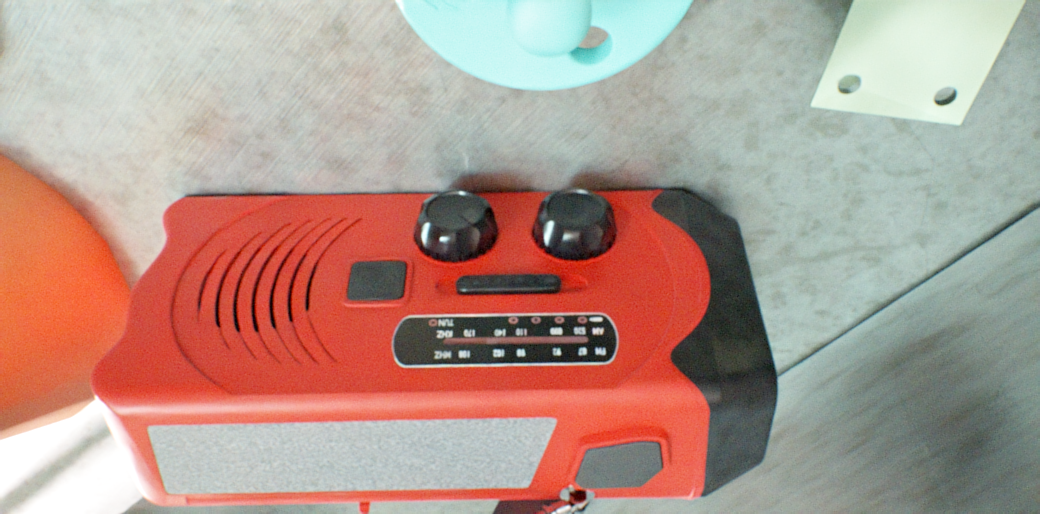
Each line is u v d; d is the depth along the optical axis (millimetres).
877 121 214
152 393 183
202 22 196
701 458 192
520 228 215
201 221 217
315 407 183
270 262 209
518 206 221
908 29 183
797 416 255
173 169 220
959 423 218
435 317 196
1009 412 210
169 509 308
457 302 199
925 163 221
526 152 218
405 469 193
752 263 241
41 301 222
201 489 196
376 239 213
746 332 194
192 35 198
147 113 211
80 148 216
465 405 183
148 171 221
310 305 199
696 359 187
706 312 196
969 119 214
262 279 205
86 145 216
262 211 220
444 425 185
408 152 218
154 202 227
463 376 185
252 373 187
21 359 223
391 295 200
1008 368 215
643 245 211
